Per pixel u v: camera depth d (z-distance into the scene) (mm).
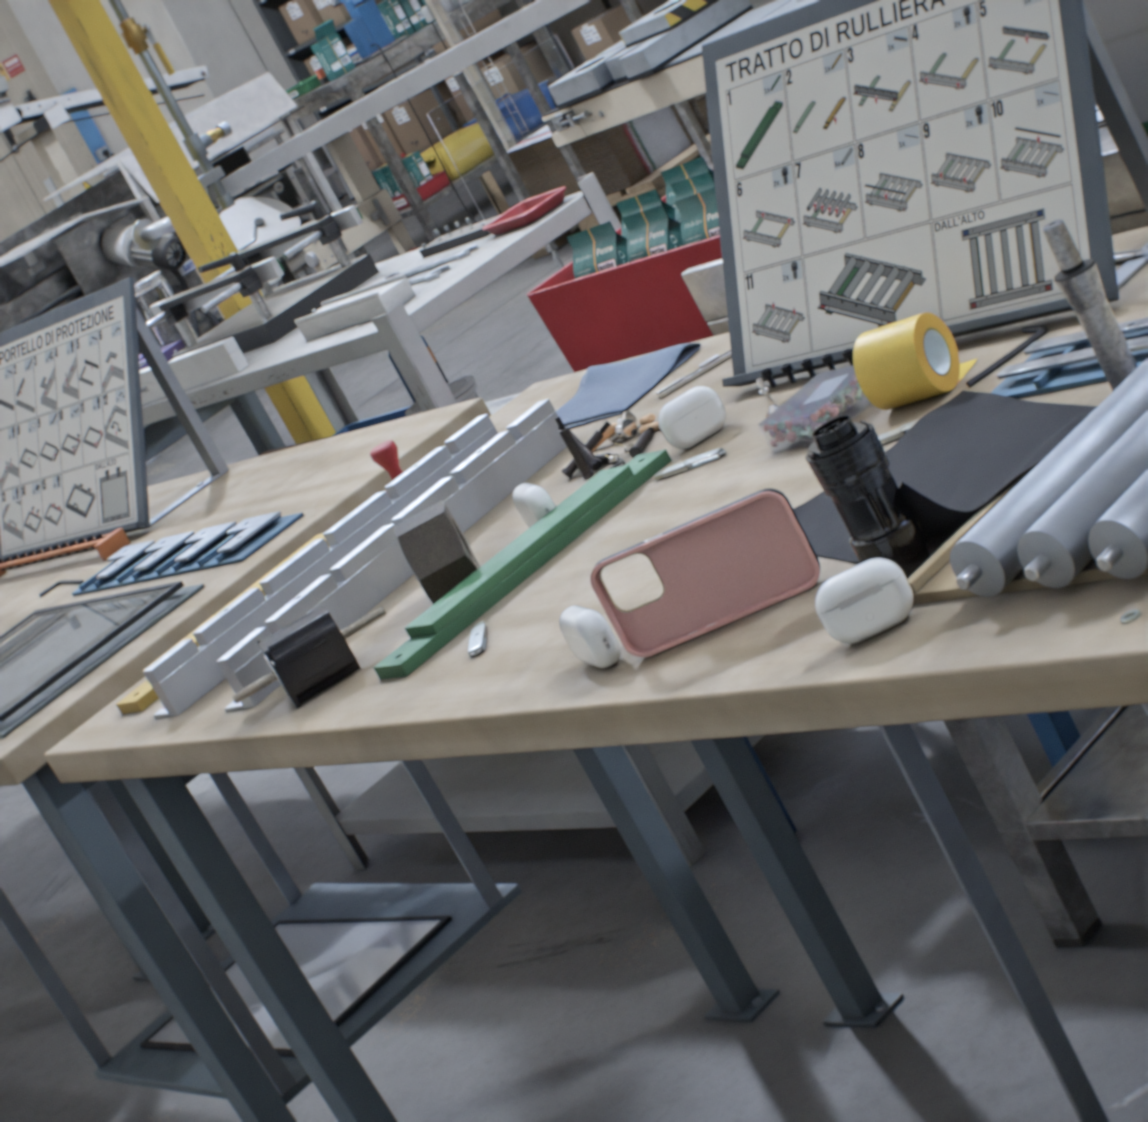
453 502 2358
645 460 2217
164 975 2617
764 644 1669
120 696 2458
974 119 2068
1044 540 1461
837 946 2931
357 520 2426
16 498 3500
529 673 1867
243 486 3159
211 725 2185
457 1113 3264
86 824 2579
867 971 2958
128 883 2602
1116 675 1377
